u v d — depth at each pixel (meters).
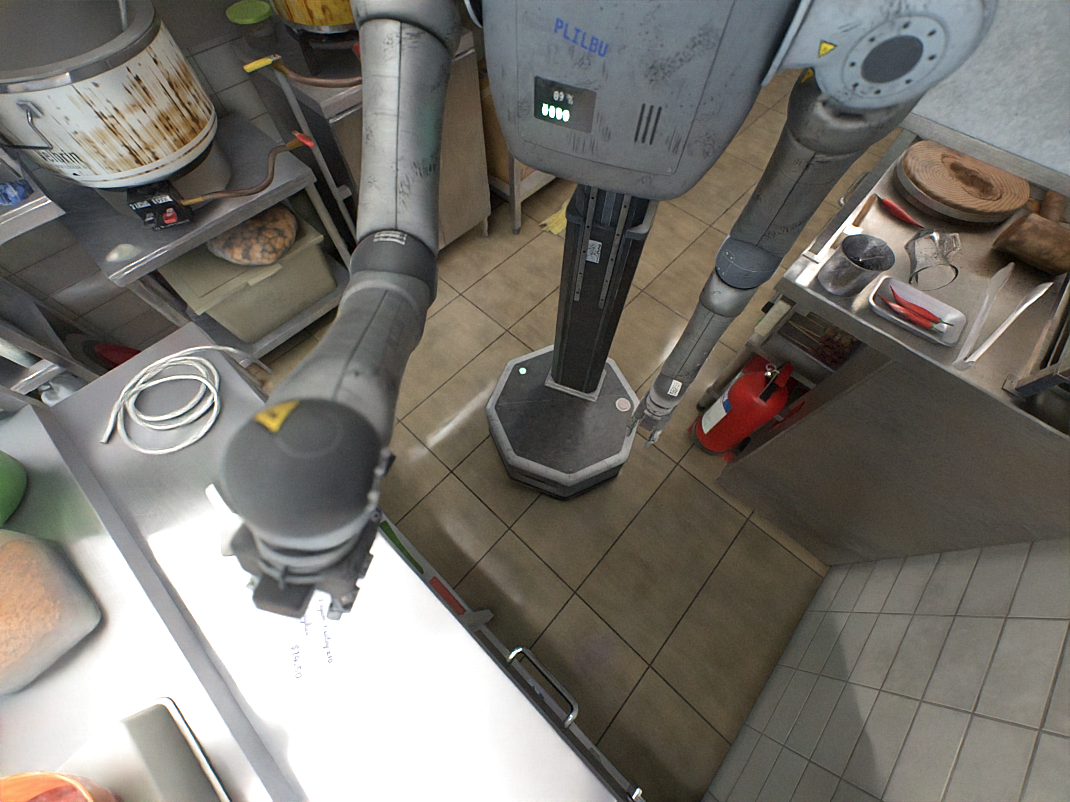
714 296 0.685
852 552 1.213
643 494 1.451
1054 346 0.720
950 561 0.951
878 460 0.927
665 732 1.150
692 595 1.308
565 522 1.403
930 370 0.716
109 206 1.141
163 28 0.916
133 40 0.836
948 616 0.854
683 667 1.220
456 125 1.449
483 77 1.726
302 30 1.076
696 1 0.319
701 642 1.250
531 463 1.226
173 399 0.713
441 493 1.441
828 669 1.035
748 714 1.172
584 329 1.031
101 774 0.414
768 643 1.252
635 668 1.217
